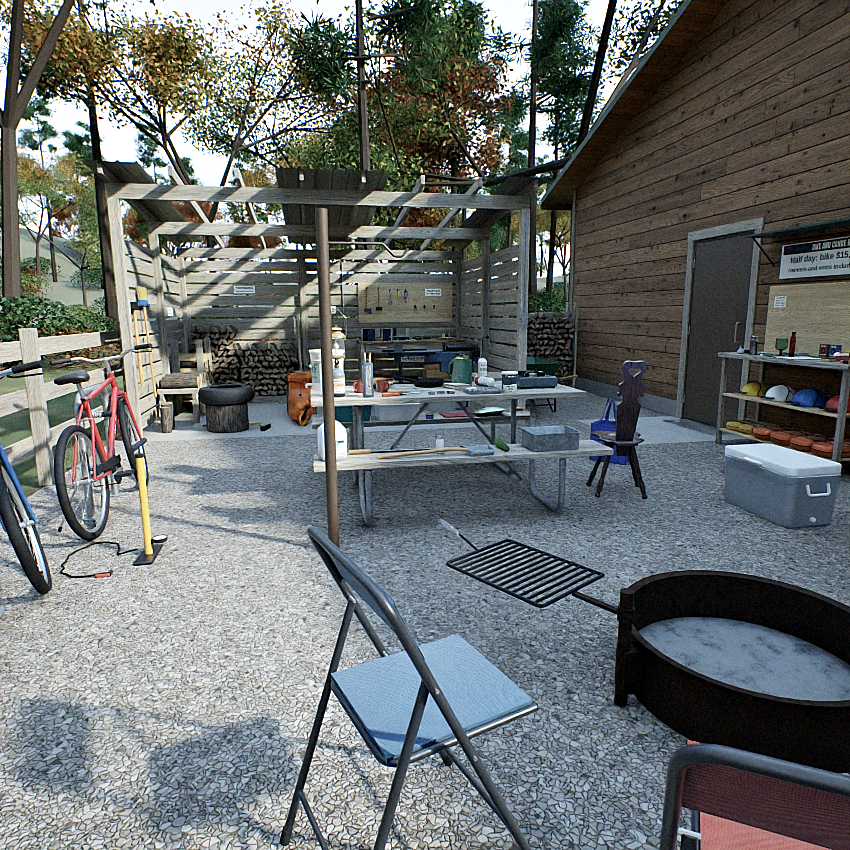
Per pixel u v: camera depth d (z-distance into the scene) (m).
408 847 1.447
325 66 11.827
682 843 0.785
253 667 2.186
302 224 7.352
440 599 2.693
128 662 2.223
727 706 1.711
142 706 1.973
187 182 24.822
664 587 2.391
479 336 8.425
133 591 2.790
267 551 3.247
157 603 2.673
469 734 1.218
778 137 5.497
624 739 1.807
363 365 3.747
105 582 2.886
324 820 1.526
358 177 5.918
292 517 3.784
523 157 45.303
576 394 4.000
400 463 3.418
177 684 2.089
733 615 2.416
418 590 2.781
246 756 1.748
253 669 2.174
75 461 3.454
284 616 2.551
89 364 14.788
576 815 1.536
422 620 2.511
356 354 9.256
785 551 3.202
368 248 12.292
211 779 1.662
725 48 6.128
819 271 5.097
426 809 1.557
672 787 0.715
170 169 5.446
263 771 1.690
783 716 1.649
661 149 7.293
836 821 0.663
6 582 2.893
